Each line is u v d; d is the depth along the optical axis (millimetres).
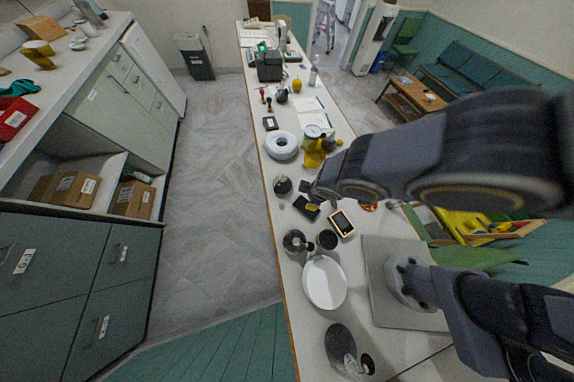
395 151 81
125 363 757
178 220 1318
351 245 487
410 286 375
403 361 362
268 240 1304
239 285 1126
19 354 504
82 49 959
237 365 533
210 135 1852
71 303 645
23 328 521
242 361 546
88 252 735
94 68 926
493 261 580
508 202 52
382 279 434
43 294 577
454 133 62
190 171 1573
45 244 607
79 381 624
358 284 434
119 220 948
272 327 715
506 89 57
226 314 1014
